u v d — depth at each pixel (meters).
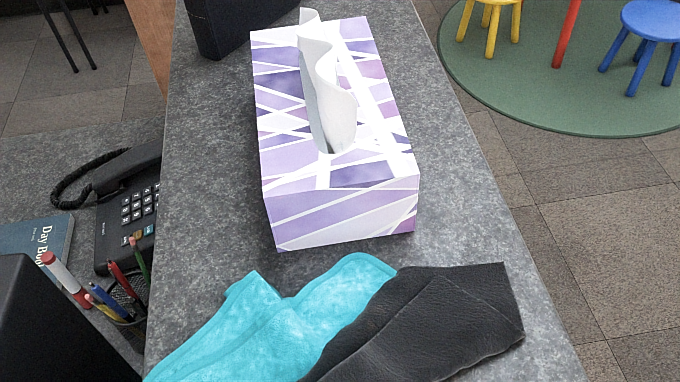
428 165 0.508
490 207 0.471
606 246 1.683
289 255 0.450
